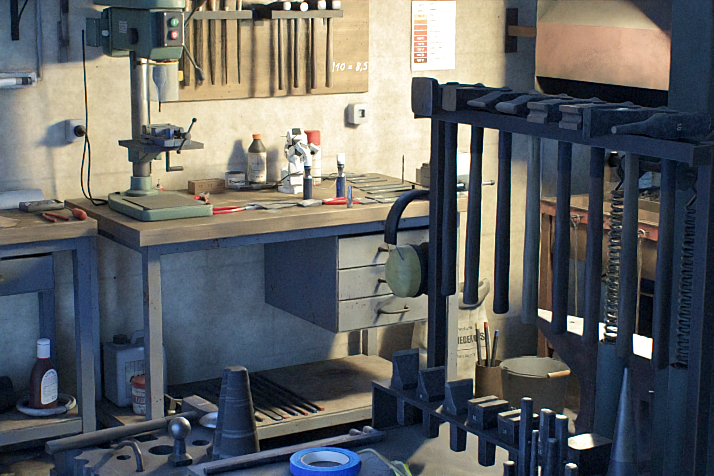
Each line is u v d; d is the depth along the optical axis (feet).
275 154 17.371
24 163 15.714
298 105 17.424
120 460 9.725
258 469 7.812
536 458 6.733
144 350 14.702
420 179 16.369
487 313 19.556
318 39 17.348
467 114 7.820
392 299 16.100
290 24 17.109
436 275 8.425
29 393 15.221
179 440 9.622
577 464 6.830
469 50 18.643
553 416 6.679
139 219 14.685
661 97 19.020
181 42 14.540
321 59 17.418
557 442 6.629
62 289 16.203
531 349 20.089
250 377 17.166
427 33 18.227
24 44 15.487
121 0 14.864
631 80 16.327
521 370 17.089
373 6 17.752
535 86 17.856
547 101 7.134
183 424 9.583
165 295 16.905
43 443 16.400
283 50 16.754
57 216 14.808
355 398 16.458
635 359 10.957
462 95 7.711
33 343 16.128
